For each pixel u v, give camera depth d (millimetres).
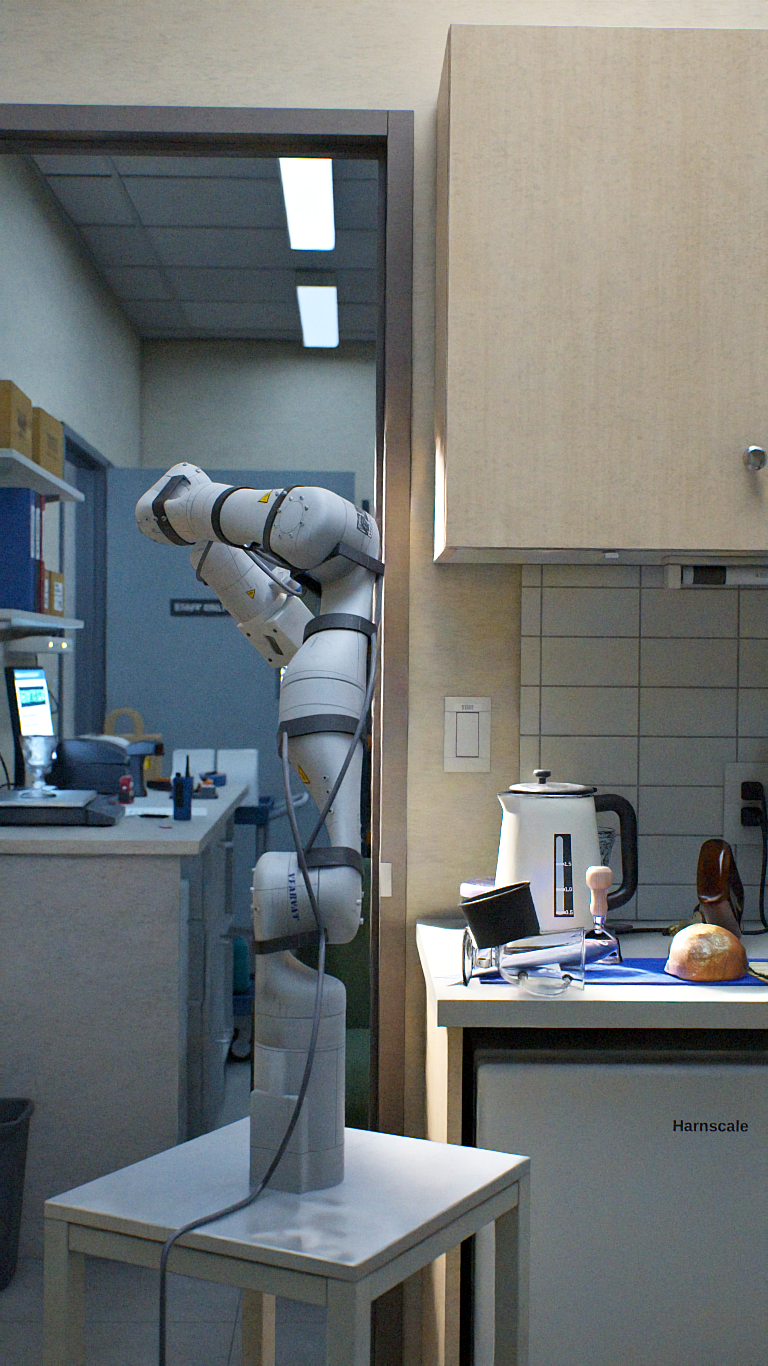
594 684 2569
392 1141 1854
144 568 6881
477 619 2572
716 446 2263
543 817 2268
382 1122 2567
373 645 1809
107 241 6239
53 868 3702
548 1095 1988
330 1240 1533
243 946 5661
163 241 6228
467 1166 1764
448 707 2567
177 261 6538
